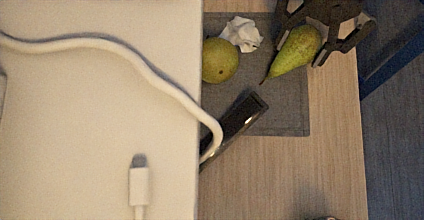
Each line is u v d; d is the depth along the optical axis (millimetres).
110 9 275
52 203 242
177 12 274
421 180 1355
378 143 1387
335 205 580
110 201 242
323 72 631
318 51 595
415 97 1428
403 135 1394
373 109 1418
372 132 1397
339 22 529
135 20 273
